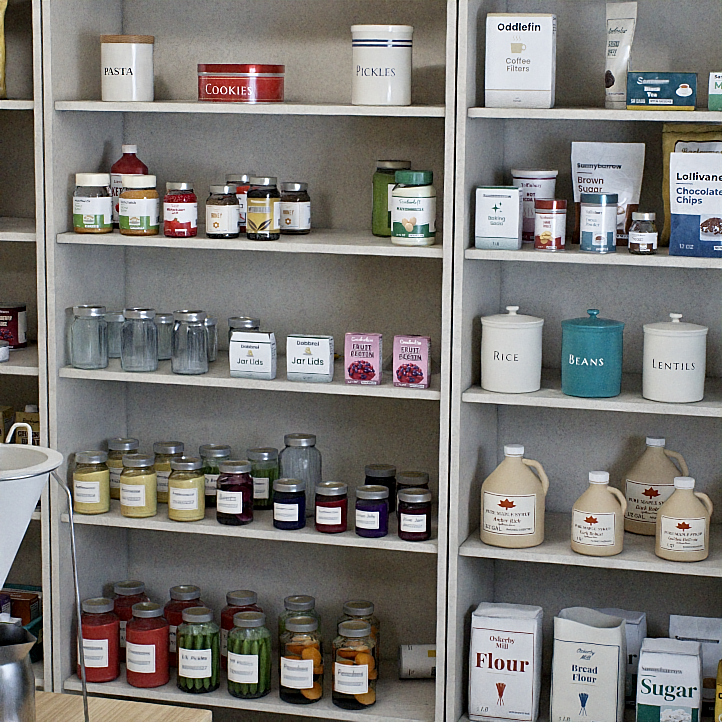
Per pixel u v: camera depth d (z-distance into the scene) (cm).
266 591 428.6
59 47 387.0
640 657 370.8
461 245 364.9
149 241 384.6
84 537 412.5
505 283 402.0
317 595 425.2
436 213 404.0
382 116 404.2
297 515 386.8
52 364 393.7
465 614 385.2
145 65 387.3
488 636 379.4
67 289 397.1
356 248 372.2
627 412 398.7
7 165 431.0
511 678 378.9
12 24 425.4
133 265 425.8
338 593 423.7
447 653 378.3
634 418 398.5
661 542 366.8
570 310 398.9
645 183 390.4
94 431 414.7
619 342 365.9
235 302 420.2
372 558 420.1
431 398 372.5
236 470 389.0
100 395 416.8
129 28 417.6
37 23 383.1
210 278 421.0
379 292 410.3
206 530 390.7
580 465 403.3
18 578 446.3
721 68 382.5
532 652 377.2
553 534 386.2
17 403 439.4
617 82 366.5
